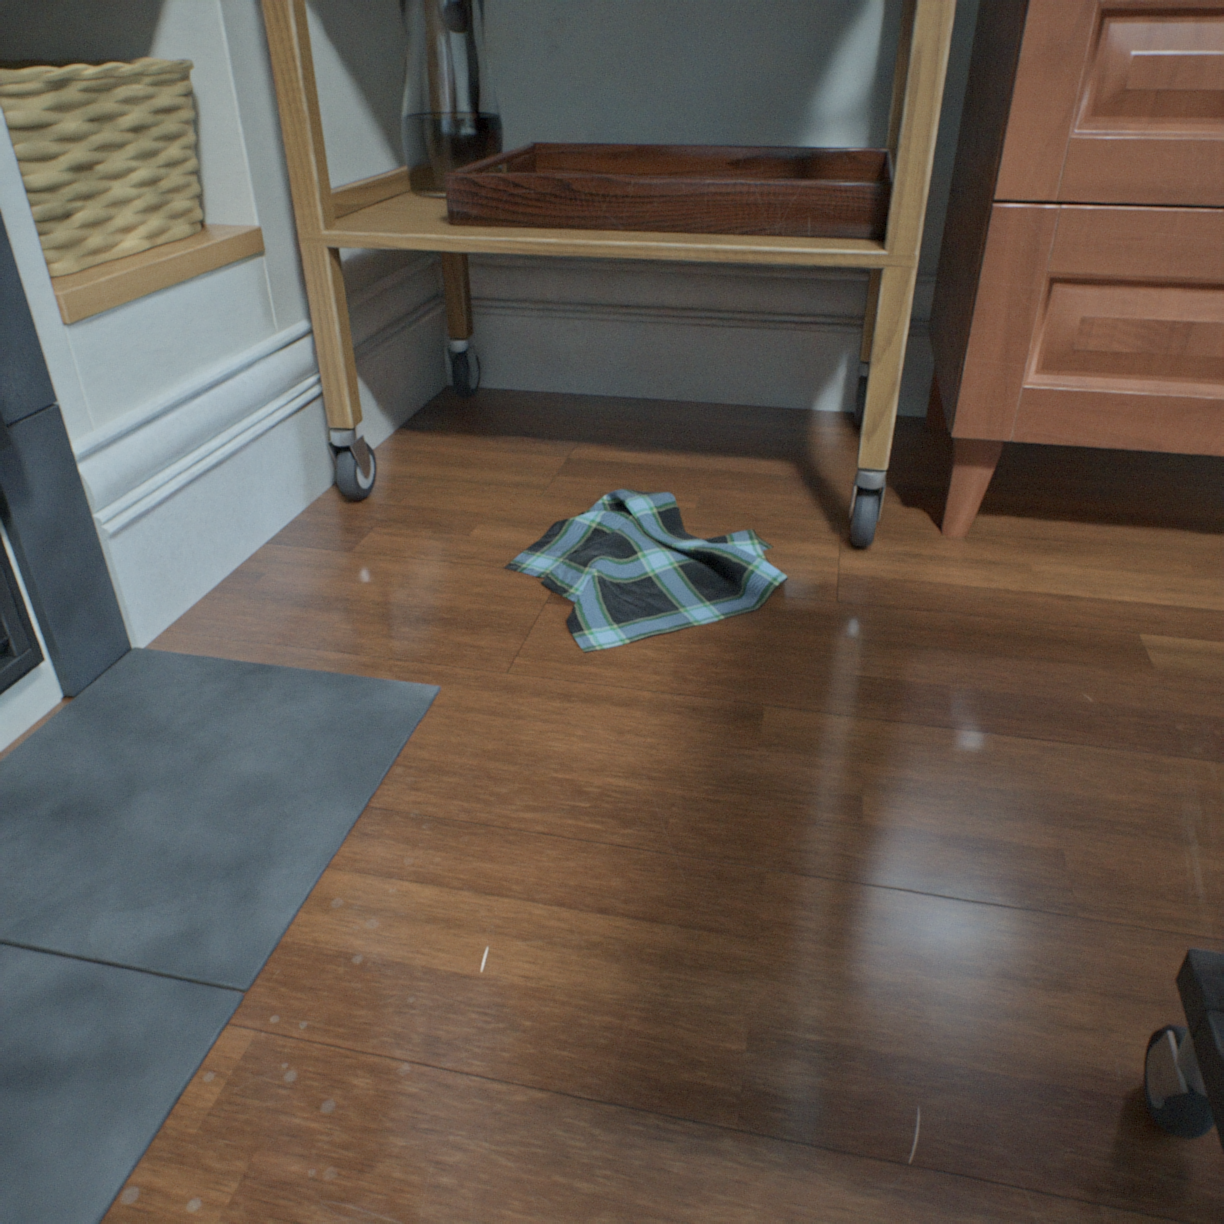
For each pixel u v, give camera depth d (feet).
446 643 2.888
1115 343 2.950
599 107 4.229
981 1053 1.729
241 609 3.063
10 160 2.310
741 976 1.872
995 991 1.840
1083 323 2.942
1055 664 2.775
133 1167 1.554
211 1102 1.659
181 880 2.069
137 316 2.786
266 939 1.934
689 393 4.713
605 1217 1.495
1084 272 2.870
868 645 2.865
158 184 2.937
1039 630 2.930
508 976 1.875
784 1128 1.614
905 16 3.590
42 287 2.442
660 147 3.897
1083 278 2.885
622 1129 1.614
